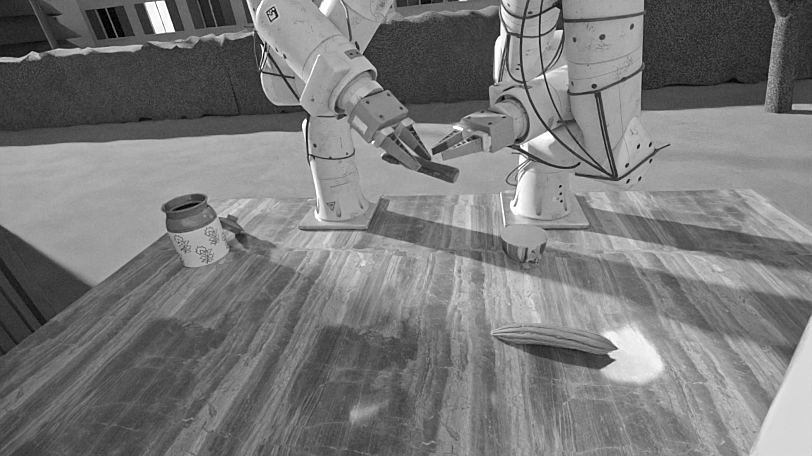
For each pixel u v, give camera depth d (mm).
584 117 644
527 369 623
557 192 981
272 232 1110
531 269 848
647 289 758
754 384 563
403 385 619
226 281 918
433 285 832
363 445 539
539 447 514
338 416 582
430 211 1130
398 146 604
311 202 1144
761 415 523
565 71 708
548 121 688
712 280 763
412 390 609
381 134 597
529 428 538
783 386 338
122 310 858
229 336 754
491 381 610
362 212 1126
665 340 647
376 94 624
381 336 716
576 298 755
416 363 654
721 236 888
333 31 608
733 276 767
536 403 570
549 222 987
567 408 558
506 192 1074
